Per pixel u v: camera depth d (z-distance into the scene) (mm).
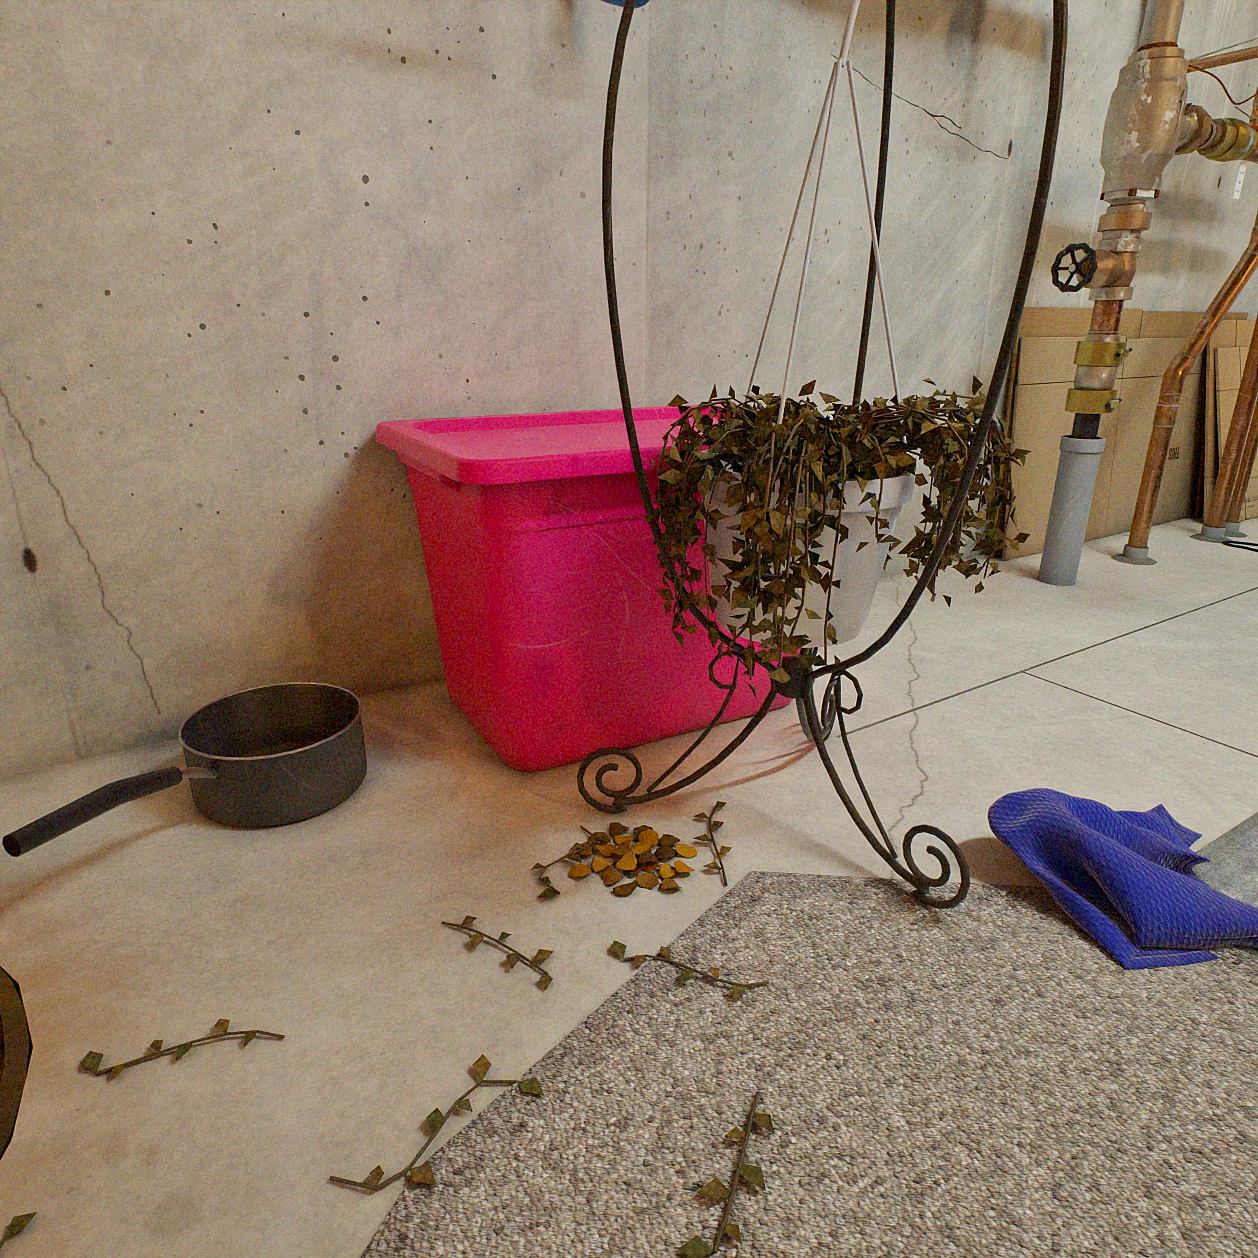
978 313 1839
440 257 1186
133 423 1044
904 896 856
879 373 1727
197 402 1075
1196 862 883
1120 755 1138
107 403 1023
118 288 996
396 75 1089
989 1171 581
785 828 973
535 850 932
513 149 1197
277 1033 693
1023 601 1763
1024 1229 544
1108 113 1596
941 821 987
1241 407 2142
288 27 1012
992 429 906
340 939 798
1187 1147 598
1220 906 783
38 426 993
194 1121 616
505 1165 585
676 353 1446
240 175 1029
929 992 736
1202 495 2494
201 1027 698
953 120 1635
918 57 1543
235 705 1094
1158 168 1576
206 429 1089
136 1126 613
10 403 972
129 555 1084
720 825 963
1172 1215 552
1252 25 2080
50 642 1064
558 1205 558
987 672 1406
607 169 762
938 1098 635
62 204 946
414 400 1225
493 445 1066
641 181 1318
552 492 939
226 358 1078
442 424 1209
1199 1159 589
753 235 1461
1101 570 1983
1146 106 1532
